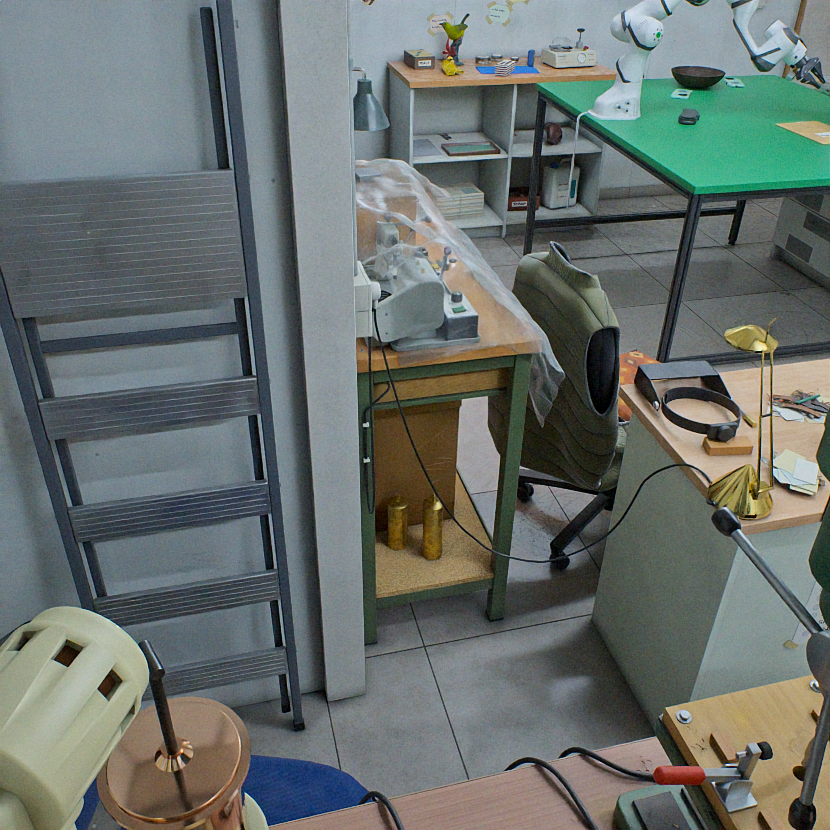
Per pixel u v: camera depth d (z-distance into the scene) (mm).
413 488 2339
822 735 522
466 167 4976
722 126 3408
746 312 4027
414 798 854
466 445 3070
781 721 713
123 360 1508
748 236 4854
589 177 4814
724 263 4519
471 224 4664
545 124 4623
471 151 4461
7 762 336
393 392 1900
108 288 1359
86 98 1258
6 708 349
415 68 4365
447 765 1985
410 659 2245
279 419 1663
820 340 3803
